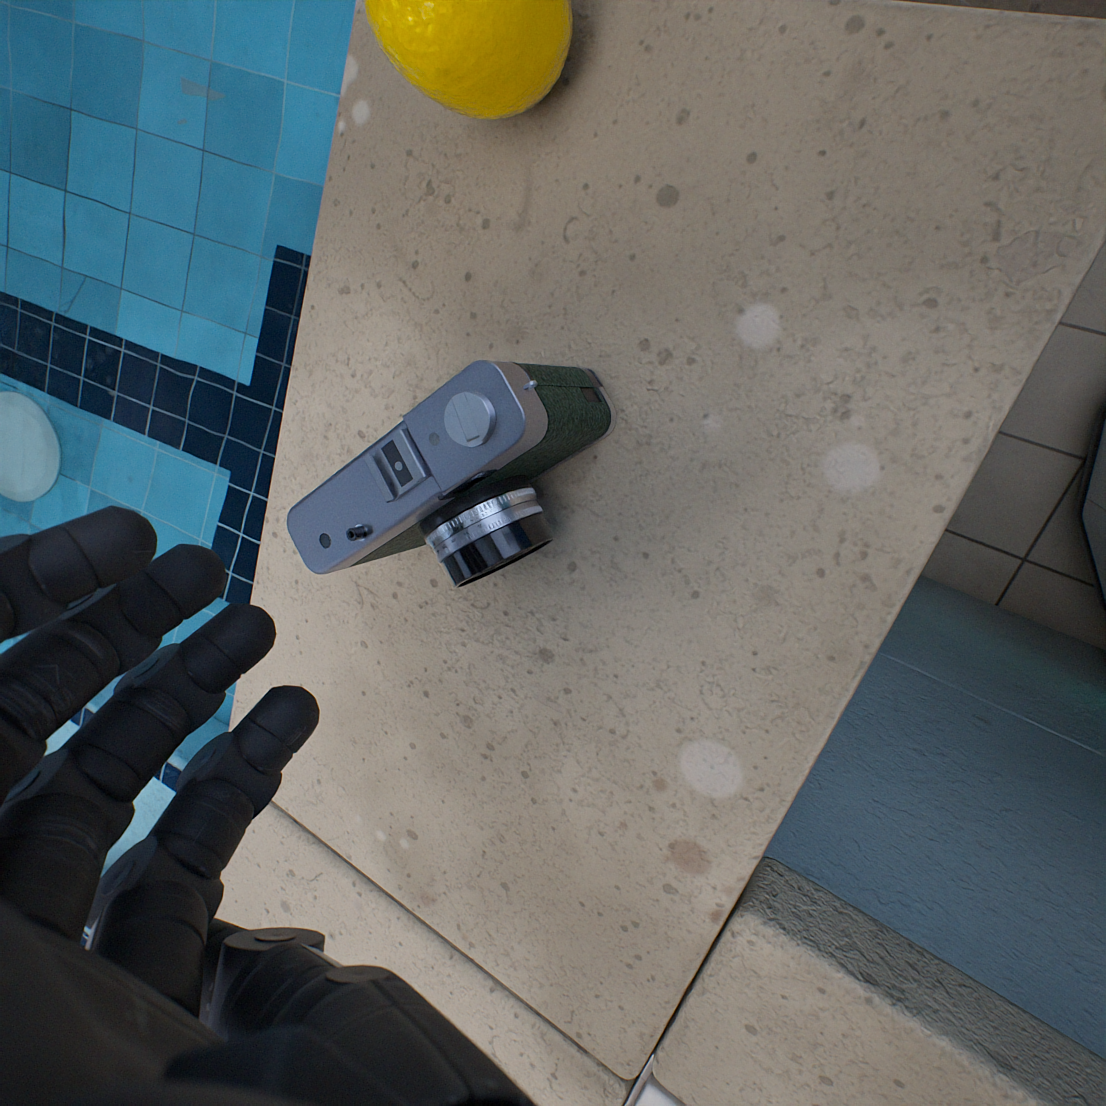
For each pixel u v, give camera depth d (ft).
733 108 0.741
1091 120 0.607
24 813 0.487
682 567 0.863
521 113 0.857
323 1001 0.398
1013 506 3.029
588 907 1.027
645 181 0.800
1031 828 1.462
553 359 0.896
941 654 2.306
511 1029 1.150
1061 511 2.949
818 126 0.706
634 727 0.935
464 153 0.904
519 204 0.880
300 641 1.227
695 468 0.833
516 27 0.667
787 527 0.793
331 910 1.324
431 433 0.729
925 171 0.670
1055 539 2.977
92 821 0.508
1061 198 0.626
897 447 0.725
